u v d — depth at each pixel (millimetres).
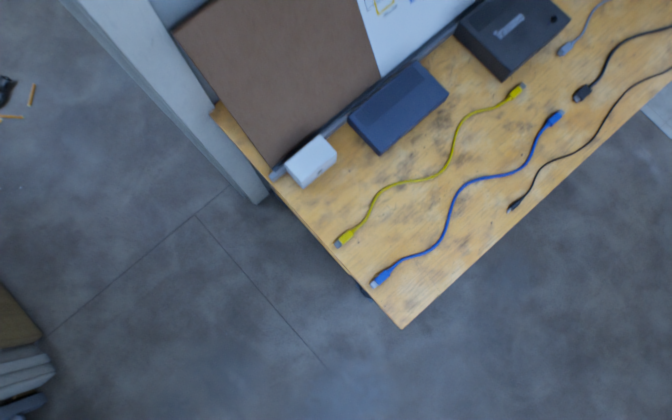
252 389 1652
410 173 904
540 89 938
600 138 923
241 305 1699
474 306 1714
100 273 1709
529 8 906
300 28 737
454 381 1669
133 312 1688
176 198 1760
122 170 1774
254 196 1641
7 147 1780
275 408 1643
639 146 1827
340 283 1719
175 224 1743
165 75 720
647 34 962
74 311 1685
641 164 1815
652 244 1764
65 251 1720
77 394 1639
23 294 1692
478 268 1737
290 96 806
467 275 1732
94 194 1756
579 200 1787
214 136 1021
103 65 1842
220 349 1673
